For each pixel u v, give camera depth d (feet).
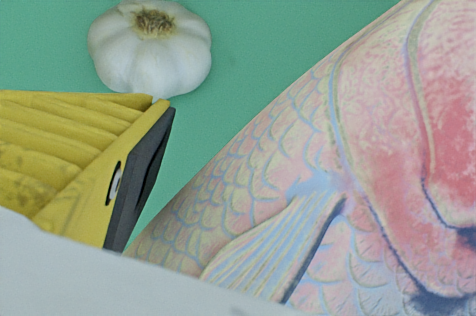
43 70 1.499
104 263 0.175
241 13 1.508
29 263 0.167
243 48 1.504
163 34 1.393
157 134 0.424
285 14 1.508
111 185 0.337
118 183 0.344
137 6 1.421
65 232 0.269
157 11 1.417
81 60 1.500
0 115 0.372
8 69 1.499
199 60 1.398
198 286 0.178
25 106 0.376
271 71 1.501
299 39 1.505
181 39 1.395
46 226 0.249
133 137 0.378
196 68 1.397
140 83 1.373
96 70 1.397
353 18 1.508
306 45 1.505
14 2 1.506
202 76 1.412
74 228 0.284
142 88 1.377
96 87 1.498
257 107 1.497
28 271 0.164
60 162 0.313
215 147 1.492
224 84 1.499
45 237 0.178
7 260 0.166
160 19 1.405
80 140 0.372
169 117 0.463
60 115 0.402
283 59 1.503
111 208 0.365
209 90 1.499
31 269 0.165
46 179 0.312
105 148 0.372
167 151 1.491
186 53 1.390
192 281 0.179
